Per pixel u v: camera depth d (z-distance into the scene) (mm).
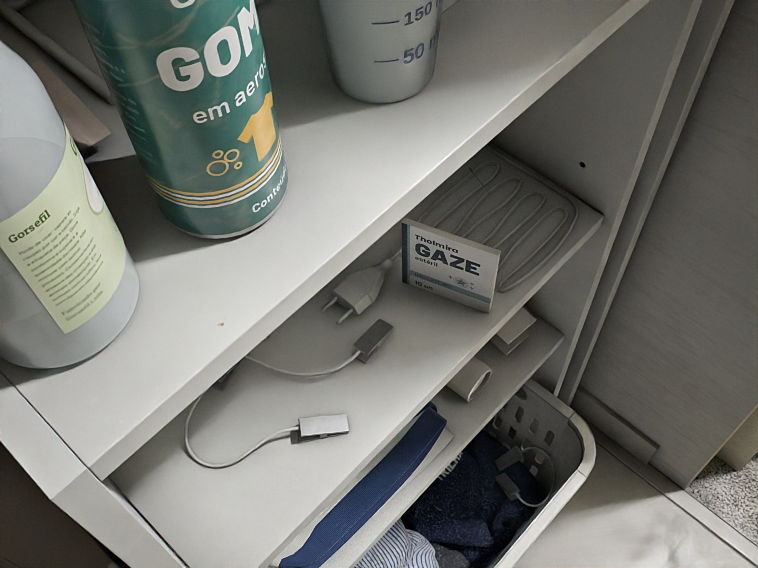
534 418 1117
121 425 338
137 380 349
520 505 1138
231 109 323
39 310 313
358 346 696
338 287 724
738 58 692
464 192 800
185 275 378
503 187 802
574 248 768
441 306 731
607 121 698
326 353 709
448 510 1154
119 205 401
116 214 398
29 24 464
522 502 1142
